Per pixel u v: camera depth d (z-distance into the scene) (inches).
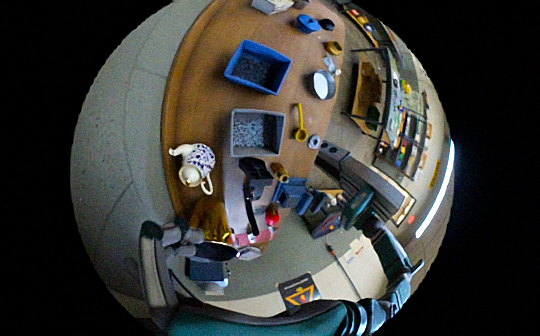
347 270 33.52
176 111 9.92
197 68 7.94
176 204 13.68
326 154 26.32
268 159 17.28
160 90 5.79
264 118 13.69
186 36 3.35
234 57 6.93
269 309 19.27
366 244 48.95
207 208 14.58
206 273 13.91
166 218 11.08
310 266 37.94
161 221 9.49
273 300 22.94
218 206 16.22
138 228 4.76
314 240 52.65
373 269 28.53
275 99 12.86
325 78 11.97
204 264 15.41
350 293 20.23
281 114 11.37
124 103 2.19
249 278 30.27
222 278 14.12
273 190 20.92
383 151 84.66
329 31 5.94
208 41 5.98
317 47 8.70
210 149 12.91
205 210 14.12
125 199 3.76
